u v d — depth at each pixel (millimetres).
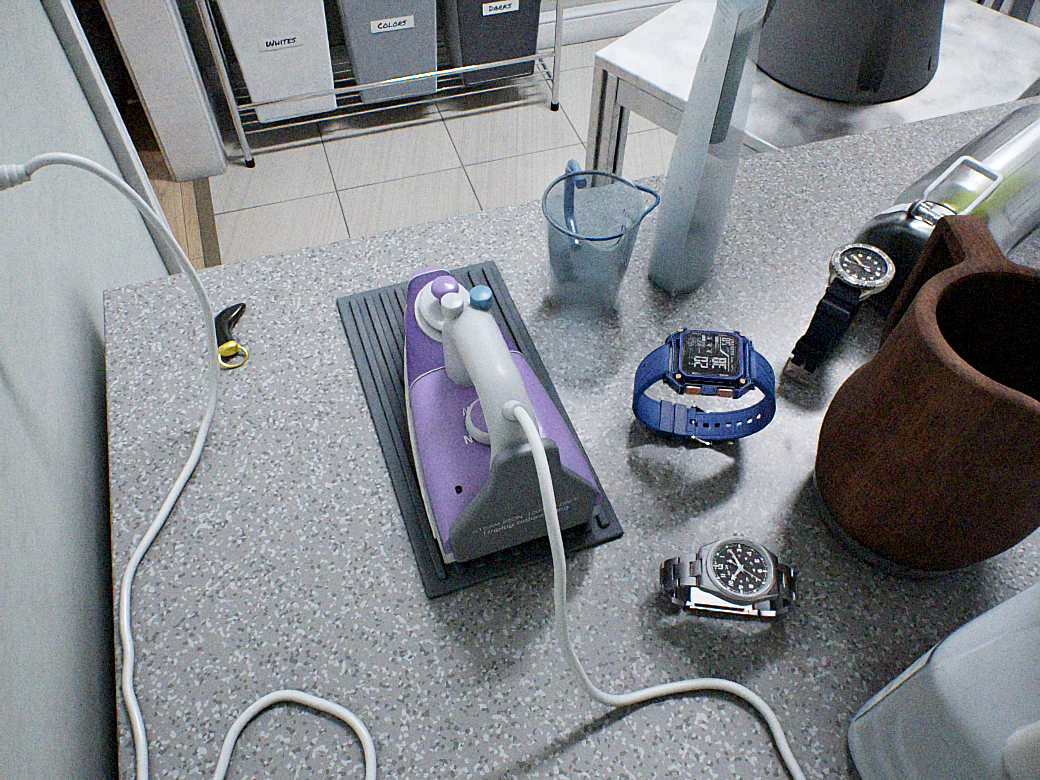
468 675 474
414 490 537
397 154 2181
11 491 440
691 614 497
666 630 491
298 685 469
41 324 547
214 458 558
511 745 451
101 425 619
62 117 727
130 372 600
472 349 450
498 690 469
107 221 793
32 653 418
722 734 456
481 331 455
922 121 790
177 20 1830
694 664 479
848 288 561
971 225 455
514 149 2199
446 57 2403
